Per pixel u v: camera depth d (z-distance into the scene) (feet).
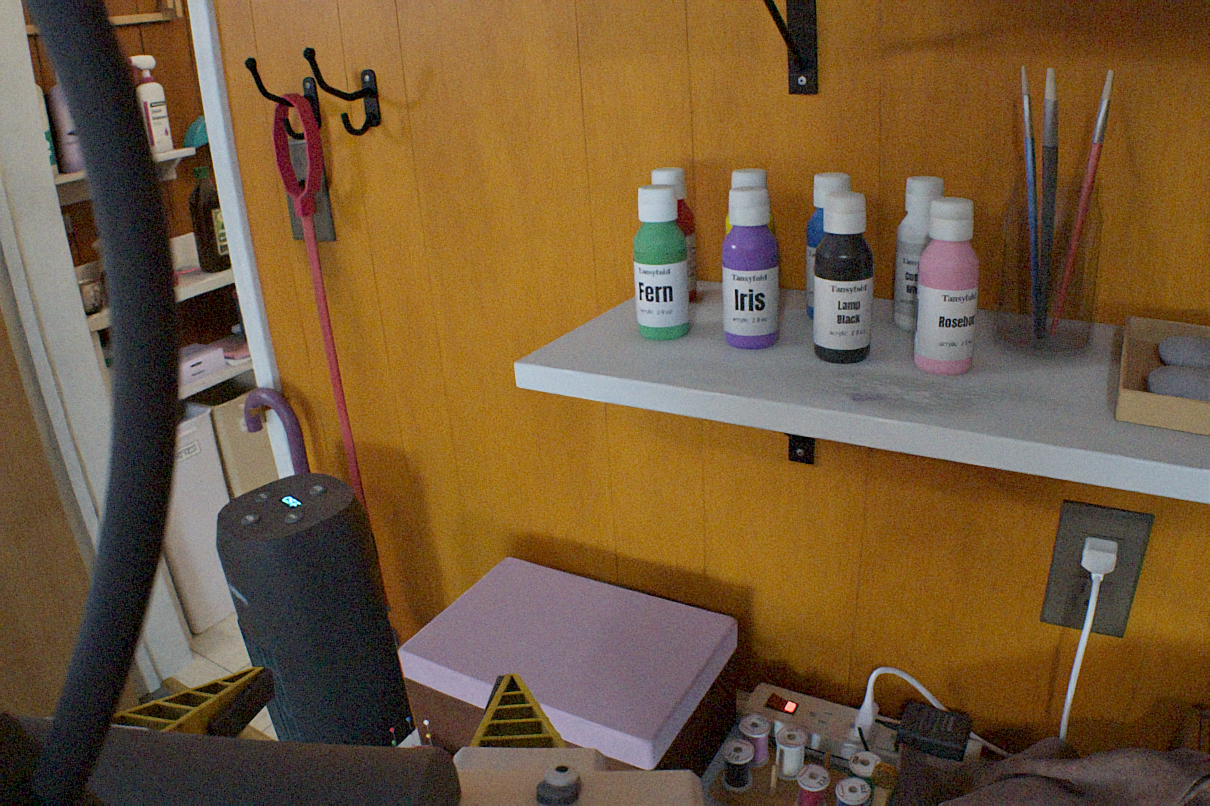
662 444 2.595
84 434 5.666
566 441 2.792
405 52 2.557
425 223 2.768
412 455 3.224
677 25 2.088
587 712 2.113
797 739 2.273
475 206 2.635
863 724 2.317
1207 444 1.235
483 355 2.845
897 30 1.821
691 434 2.527
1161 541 1.900
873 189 1.991
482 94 2.469
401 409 3.161
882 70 1.876
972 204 1.482
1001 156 1.806
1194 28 1.489
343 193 2.916
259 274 3.329
